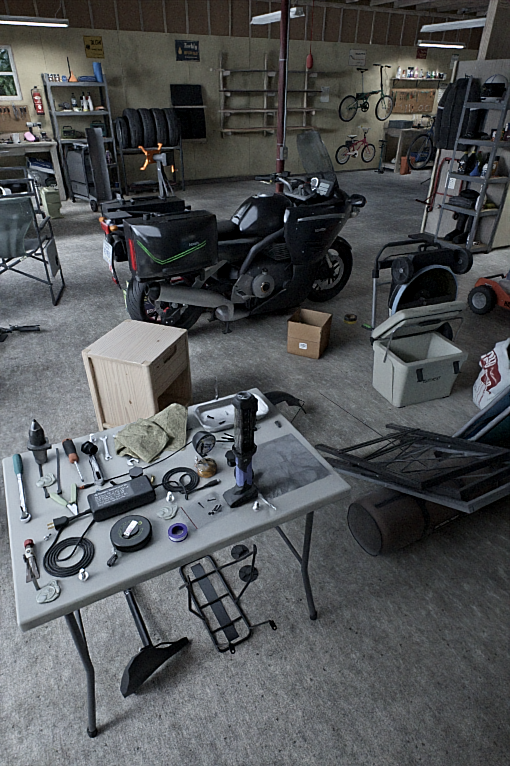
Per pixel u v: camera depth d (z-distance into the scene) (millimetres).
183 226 2860
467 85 5188
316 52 9233
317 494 1319
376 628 1727
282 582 1884
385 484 2011
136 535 1163
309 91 9207
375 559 1979
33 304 4233
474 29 10627
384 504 1927
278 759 1389
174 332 2552
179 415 1546
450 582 1890
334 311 4154
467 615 1772
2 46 7104
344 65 9623
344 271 4264
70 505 1277
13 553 1146
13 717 1476
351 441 2635
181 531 1206
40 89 7510
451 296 3357
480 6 9729
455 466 1987
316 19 8947
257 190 8913
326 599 1823
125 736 1435
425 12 9871
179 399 2814
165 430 1508
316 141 10164
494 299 3970
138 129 7890
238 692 1541
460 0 8847
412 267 2959
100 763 1377
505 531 2109
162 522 1230
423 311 2683
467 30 10557
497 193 5340
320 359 3423
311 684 1564
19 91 7462
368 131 10633
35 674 1583
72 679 1571
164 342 2452
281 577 1903
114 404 2510
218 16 8172
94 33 7478
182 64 8262
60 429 2706
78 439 1514
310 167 10403
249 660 1627
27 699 1519
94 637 1691
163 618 1753
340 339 3696
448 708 1507
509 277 3817
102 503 1223
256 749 1409
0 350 3500
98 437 1524
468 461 2159
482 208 5284
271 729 1454
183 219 2910
